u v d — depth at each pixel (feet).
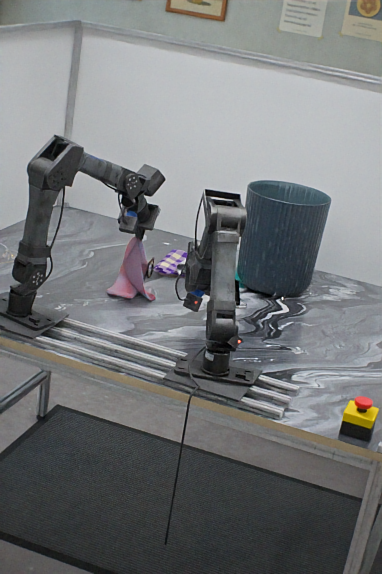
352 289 10.101
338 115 9.945
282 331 8.767
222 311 7.388
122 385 7.569
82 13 23.218
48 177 7.556
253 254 9.374
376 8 20.764
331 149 10.078
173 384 7.409
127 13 22.817
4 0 23.844
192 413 7.413
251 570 10.002
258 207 9.206
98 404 12.934
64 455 11.588
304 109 10.056
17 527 10.119
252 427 7.289
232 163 10.519
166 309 8.864
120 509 10.705
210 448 12.270
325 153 10.113
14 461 11.302
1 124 9.719
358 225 10.213
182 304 9.034
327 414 7.359
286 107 10.119
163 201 10.949
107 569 9.687
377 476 7.033
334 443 7.016
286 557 10.298
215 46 10.132
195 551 10.177
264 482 11.659
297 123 10.127
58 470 11.262
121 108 10.799
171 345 8.139
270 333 8.684
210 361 7.415
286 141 10.227
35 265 7.855
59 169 7.604
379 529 9.848
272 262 9.298
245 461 12.091
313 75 9.916
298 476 11.929
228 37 22.131
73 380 13.478
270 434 7.235
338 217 10.267
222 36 22.174
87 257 9.861
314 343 8.613
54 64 10.421
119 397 13.205
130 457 11.763
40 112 10.418
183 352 7.882
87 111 10.961
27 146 10.350
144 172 8.481
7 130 9.863
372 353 8.587
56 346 7.694
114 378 7.537
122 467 11.525
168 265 9.765
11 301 7.924
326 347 8.567
